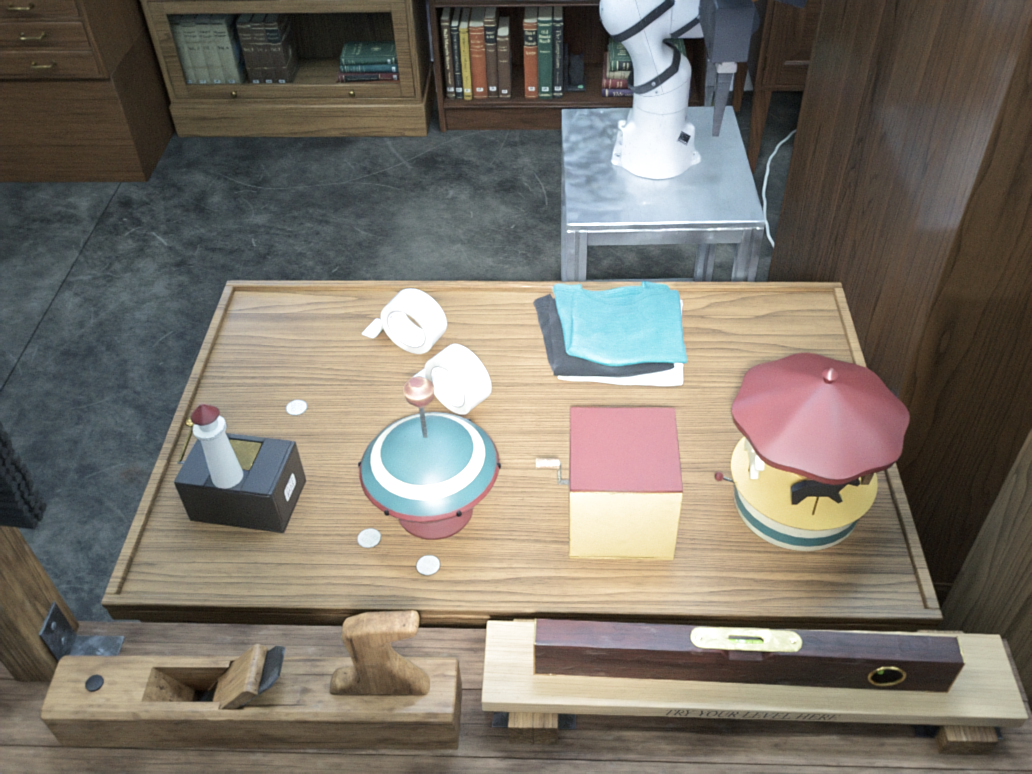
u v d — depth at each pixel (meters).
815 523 1.185
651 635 0.935
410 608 1.172
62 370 2.613
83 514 2.268
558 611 1.164
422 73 3.325
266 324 1.562
